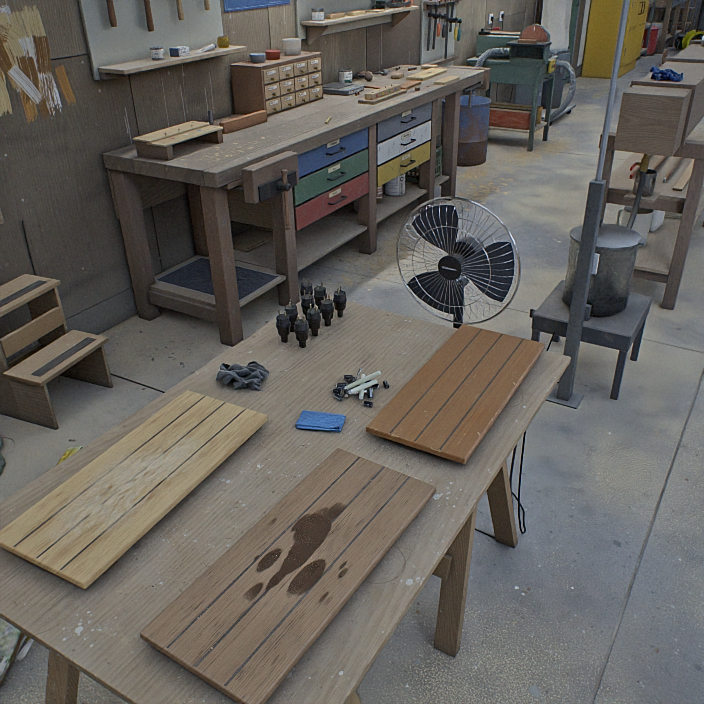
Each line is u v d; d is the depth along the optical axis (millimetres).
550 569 2212
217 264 3269
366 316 2125
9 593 1238
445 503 1413
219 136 3421
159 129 3607
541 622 2041
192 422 1606
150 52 3411
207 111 3868
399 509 1346
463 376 1751
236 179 3122
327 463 1469
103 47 3180
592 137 6953
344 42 4818
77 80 3132
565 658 1938
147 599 1221
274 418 1678
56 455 2764
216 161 3152
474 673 1904
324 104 4213
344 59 4868
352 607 1197
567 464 2650
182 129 3350
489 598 2120
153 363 3359
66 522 1335
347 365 1881
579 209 5126
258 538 1288
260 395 1765
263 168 3078
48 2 2925
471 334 1936
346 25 4752
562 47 7363
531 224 4879
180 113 3703
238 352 1954
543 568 2216
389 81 4856
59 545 1284
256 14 4009
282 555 1251
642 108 3096
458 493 1437
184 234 3953
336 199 3948
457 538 1877
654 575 2182
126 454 1510
